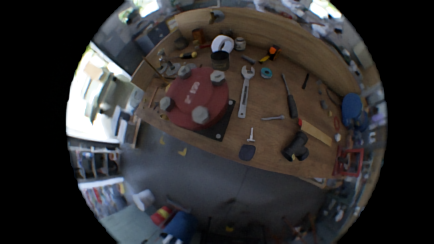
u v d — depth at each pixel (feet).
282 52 1.196
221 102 0.572
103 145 2.286
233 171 3.654
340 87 0.886
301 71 1.229
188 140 1.060
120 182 3.168
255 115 1.092
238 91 1.154
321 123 1.042
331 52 0.494
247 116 1.092
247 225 2.993
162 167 3.714
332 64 0.669
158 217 2.099
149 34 2.259
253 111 1.101
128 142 3.164
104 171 1.761
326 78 1.042
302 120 1.053
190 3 2.663
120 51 1.702
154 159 3.789
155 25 2.083
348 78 0.534
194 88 0.590
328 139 0.976
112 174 2.591
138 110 1.172
